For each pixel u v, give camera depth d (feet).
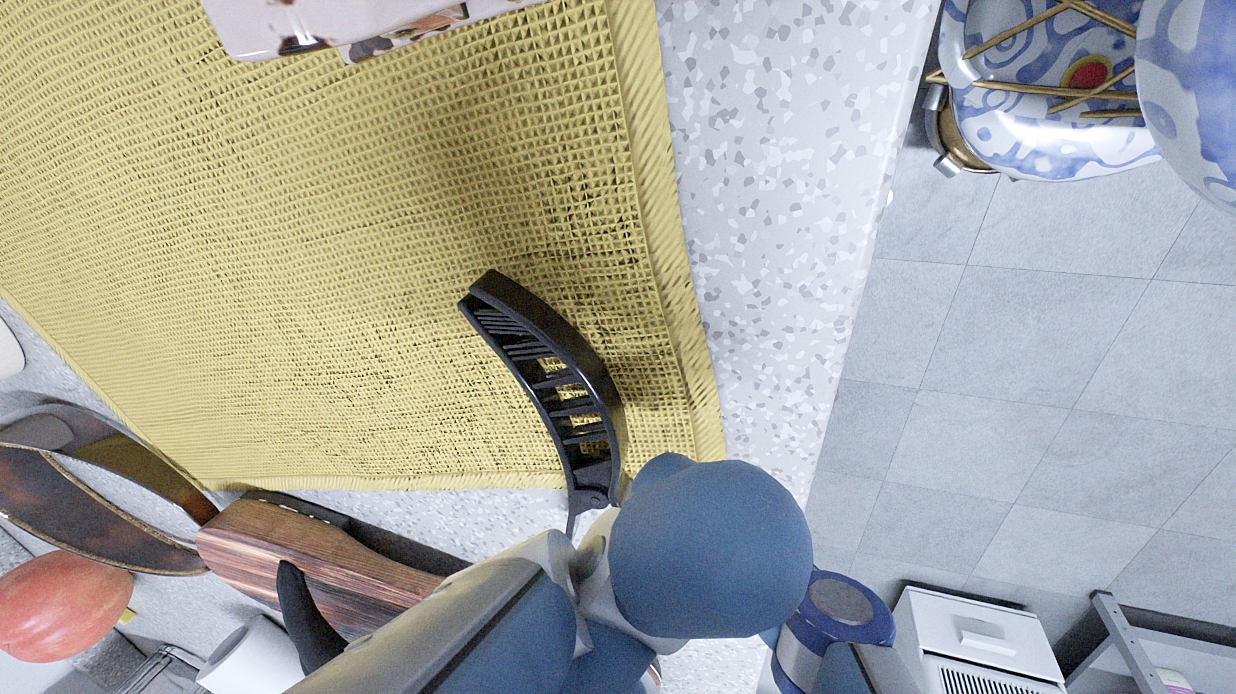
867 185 0.377
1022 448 3.666
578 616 0.215
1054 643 4.665
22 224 0.672
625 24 0.358
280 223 0.548
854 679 0.228
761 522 0.174
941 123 2.348
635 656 0.221
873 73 0.339
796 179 0.387
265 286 0.608
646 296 0.474
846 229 0.398
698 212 0.422
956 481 3.977
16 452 1.025
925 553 4.484
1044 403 3.437
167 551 1.130
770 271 0.433
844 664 0.236
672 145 0.398
